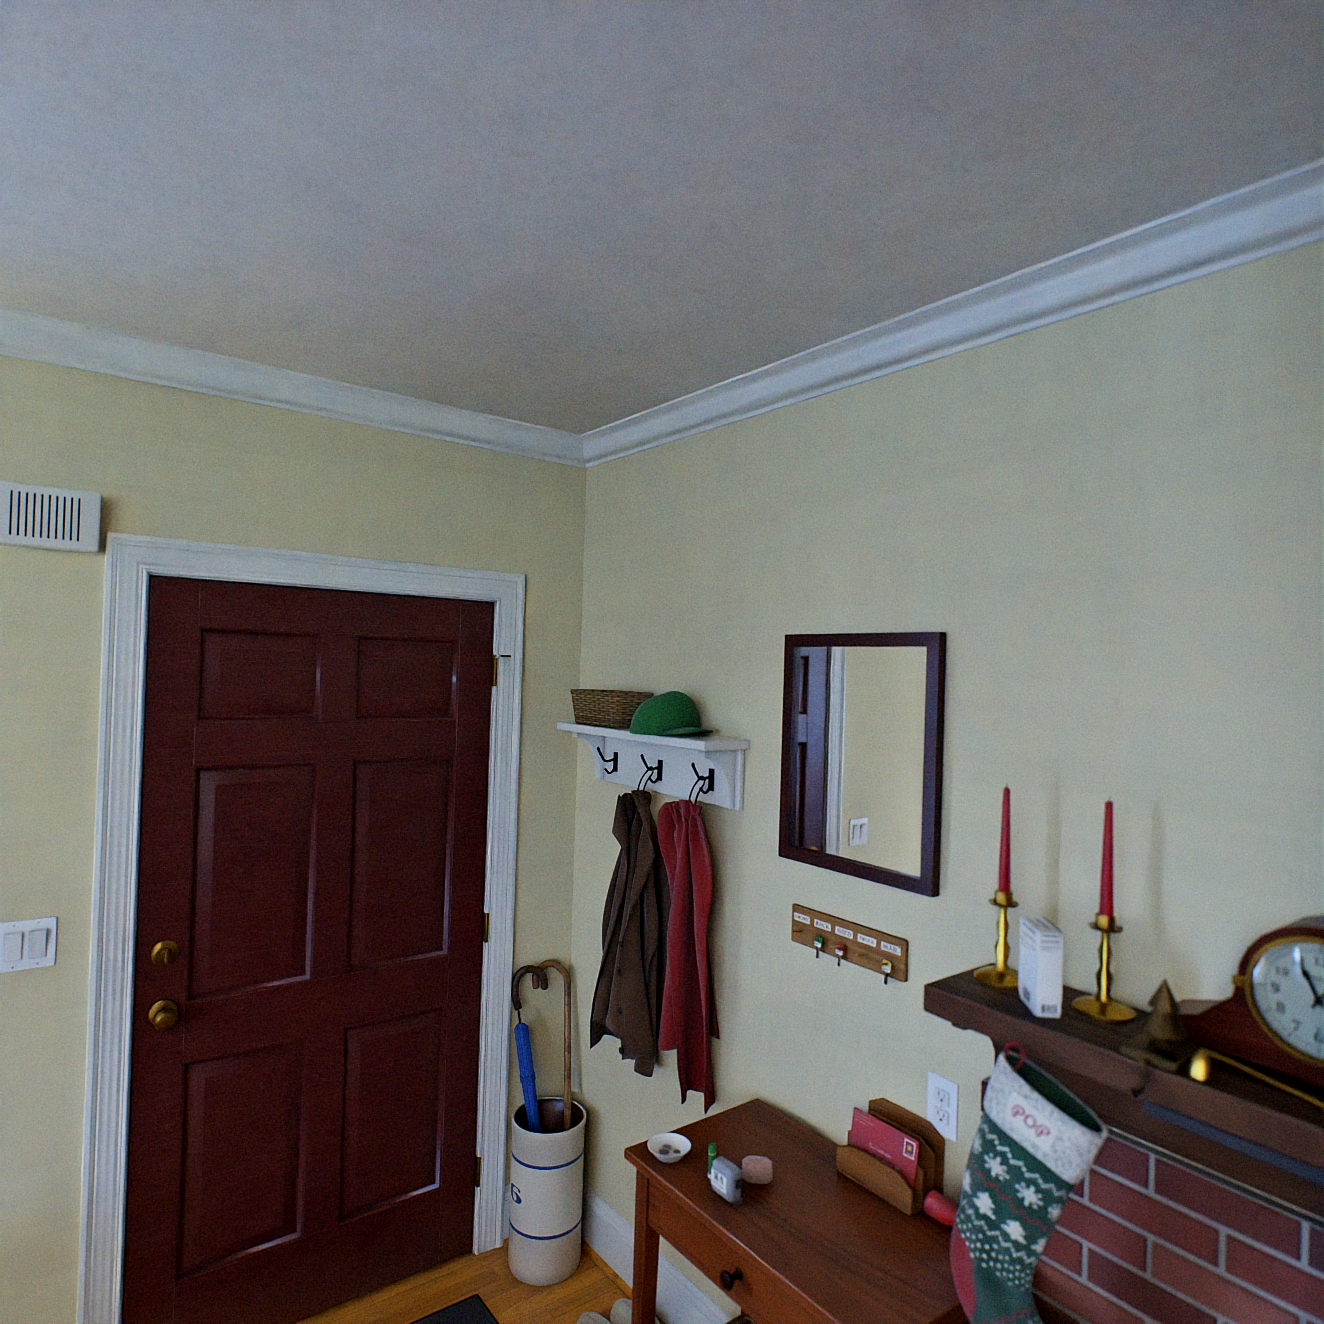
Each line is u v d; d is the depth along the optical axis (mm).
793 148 1242
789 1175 1800
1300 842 1284
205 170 1346
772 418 2208
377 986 2510
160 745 2170
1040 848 1604
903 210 1398
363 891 2488
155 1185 2174
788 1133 1964
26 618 2001
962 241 1491
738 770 2241
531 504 2792
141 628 2132
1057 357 1607
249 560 2276
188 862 2211
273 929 2340
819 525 2068
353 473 2448
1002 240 1484
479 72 1103
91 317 1955
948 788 1764
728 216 1434
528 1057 2721
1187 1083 1195
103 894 2086
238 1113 2292
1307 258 1299
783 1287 1494
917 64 1064
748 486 2272
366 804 2490
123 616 2106
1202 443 1406
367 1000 2493
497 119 1197
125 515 2117
